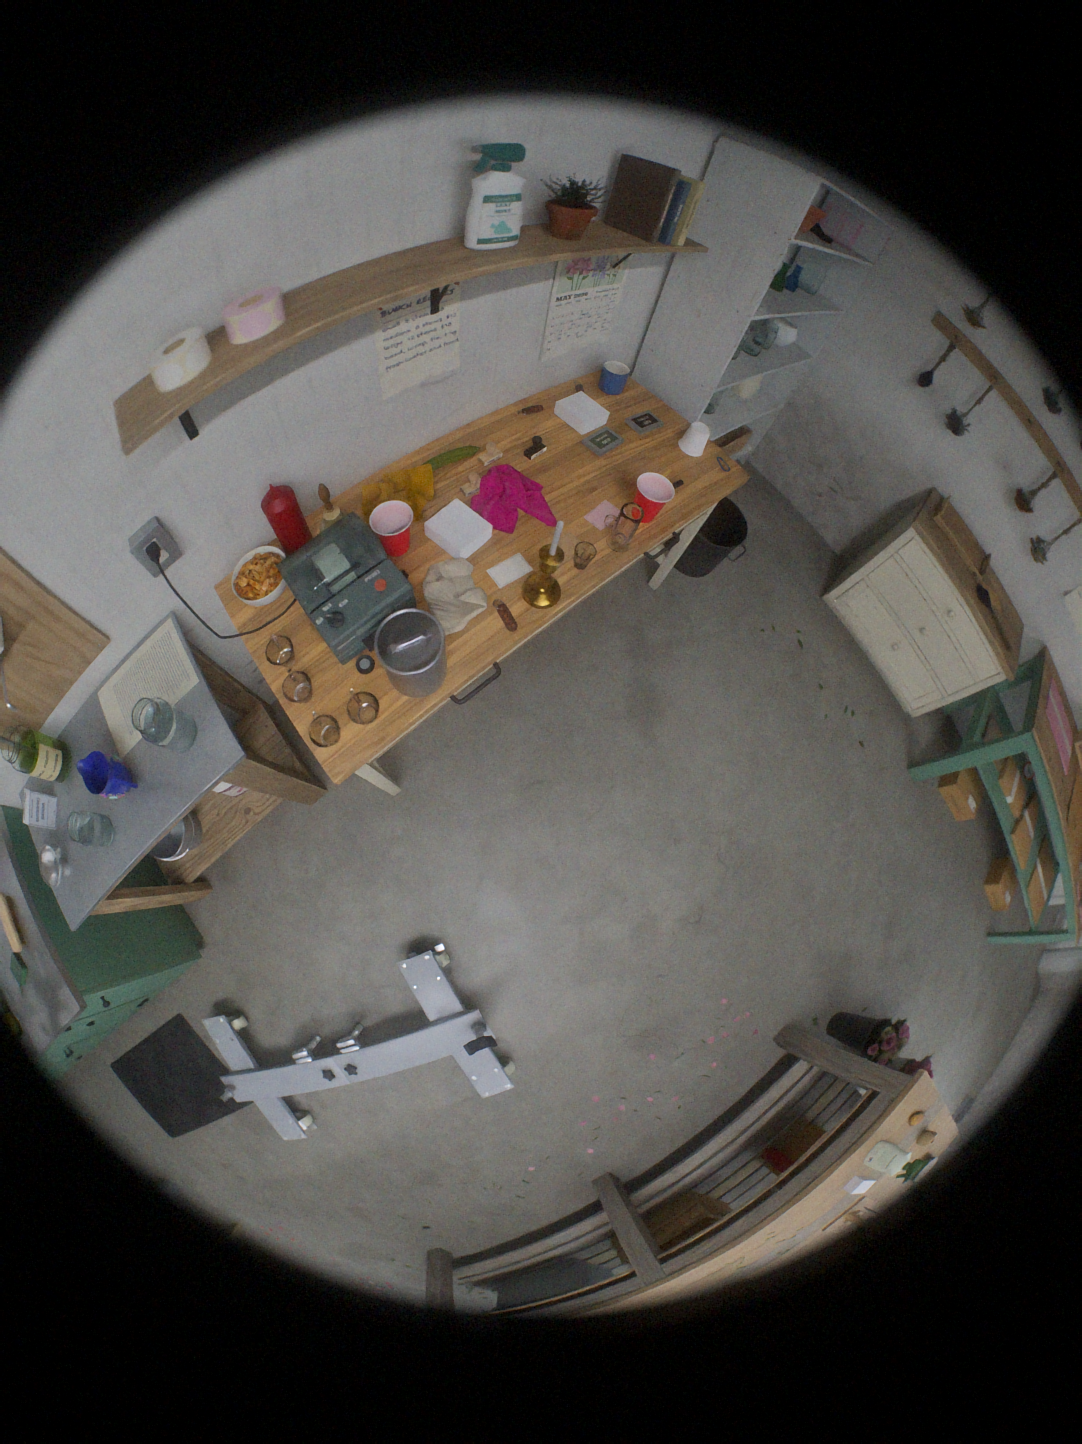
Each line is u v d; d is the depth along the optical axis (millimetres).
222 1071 1277
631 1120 1450
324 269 524
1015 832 1481
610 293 1017
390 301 532
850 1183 618
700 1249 623
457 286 749
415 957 1439
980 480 1235
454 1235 1140
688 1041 1574
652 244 684
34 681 646
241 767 1008
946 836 1939
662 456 1283
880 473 1718
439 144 340
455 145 356
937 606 1519
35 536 465
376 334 753
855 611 1968
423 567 1101
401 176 393
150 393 436
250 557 1025
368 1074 1249
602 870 1731
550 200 553
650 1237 837
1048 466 826
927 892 1844
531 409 1264
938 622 1556
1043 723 1156
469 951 1602
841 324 1290
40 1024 492
